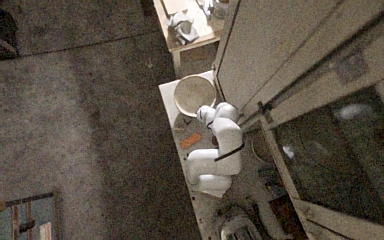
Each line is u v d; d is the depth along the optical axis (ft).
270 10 1.688
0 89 6.651
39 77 6.751
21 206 4.947
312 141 2.133
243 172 3.591
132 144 6.410
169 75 6.875
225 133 2.008
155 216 6.032
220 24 4.293
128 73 6.854
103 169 6.255
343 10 1.104
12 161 6.271
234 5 2.230
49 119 6.511
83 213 6.029
